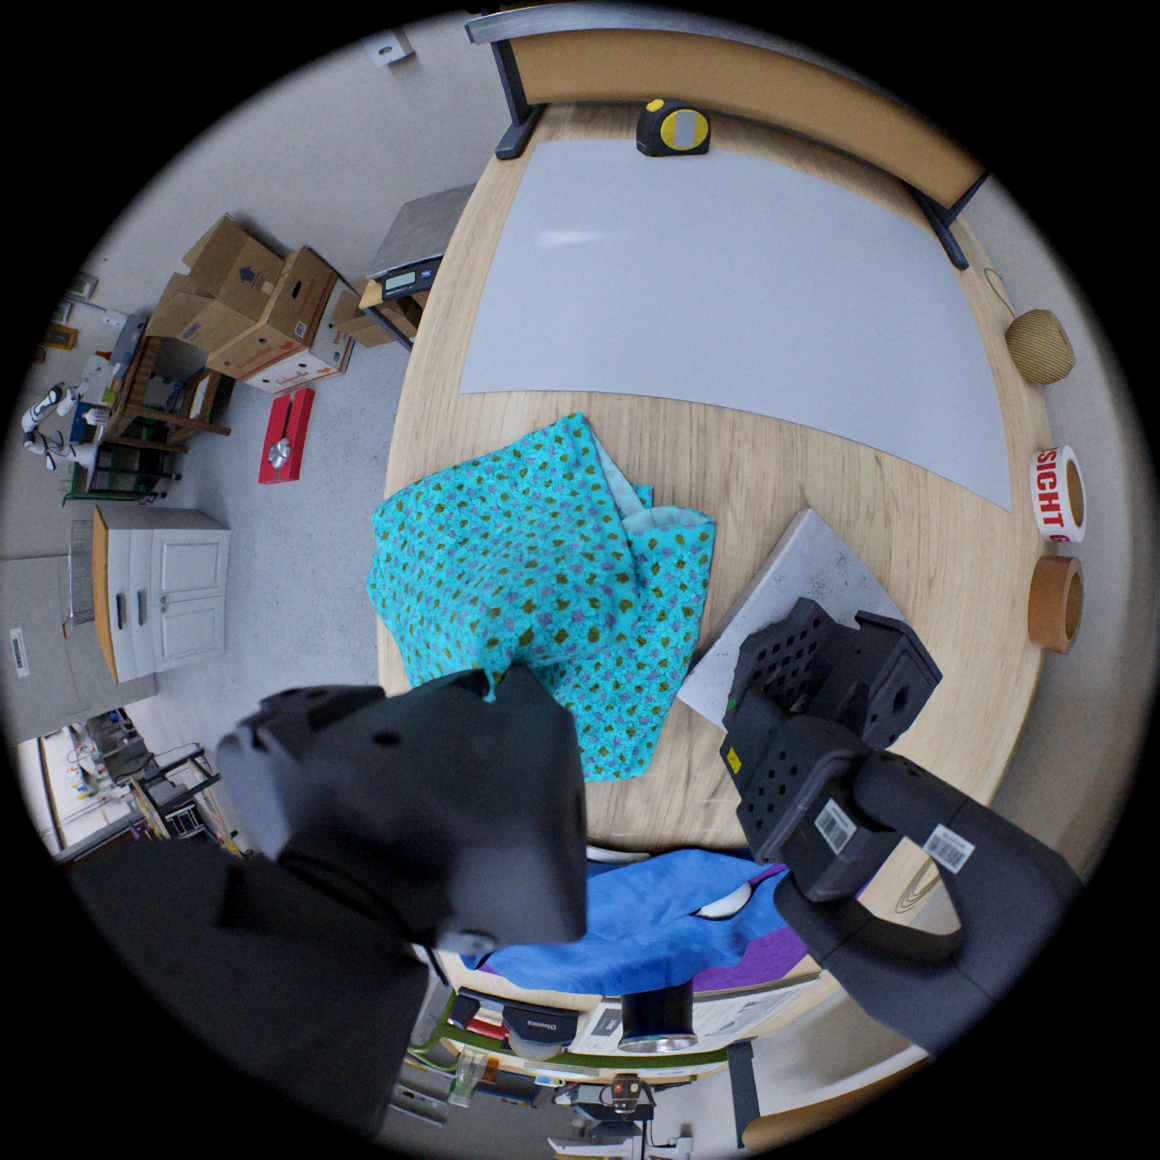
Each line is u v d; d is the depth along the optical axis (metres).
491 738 0.050
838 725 0.100
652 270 0.174
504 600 0.132
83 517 0.790
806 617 0.156
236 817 1.636
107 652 0.579
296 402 1.071
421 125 0.258
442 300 0.194
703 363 0.179
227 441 1.227
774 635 0.160
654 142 0.130
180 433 1.068
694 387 0.182
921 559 0.172
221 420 1.228
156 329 0.331
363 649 1.195
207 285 0.345
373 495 1.127
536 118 0.145
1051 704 0.126
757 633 0.173
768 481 0.184
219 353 0.650
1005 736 0.162
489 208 0.179
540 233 0.178
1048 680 0.139
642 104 0.129
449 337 0.197
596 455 0.184
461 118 0.265
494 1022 0.313
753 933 0.211
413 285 0.592
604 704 0.181
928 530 0.169
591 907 0.224
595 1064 0.276
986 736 0.168
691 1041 0.125
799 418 0.175
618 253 0.174
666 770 0.209
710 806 0.209
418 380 0.202
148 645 0.802
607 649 0.140
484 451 0.202
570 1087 0.369
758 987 0.228
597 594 0.137
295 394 1.068
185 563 0.993
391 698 0.052
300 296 0.690
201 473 1.285
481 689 0.123
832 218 0.137
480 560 0.165
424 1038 0.899
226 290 0.424
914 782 0.050
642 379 0.185
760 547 0.189
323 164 0.273
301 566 1.203
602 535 0.160
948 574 0.168
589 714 0.181
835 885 0.056
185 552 0.980
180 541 0.938
